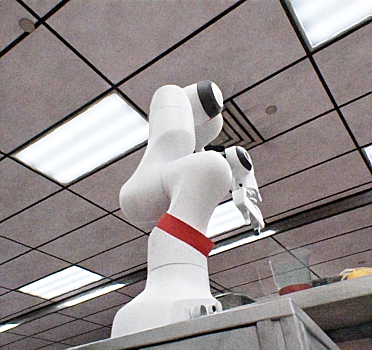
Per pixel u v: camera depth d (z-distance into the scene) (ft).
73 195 12.341
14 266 16.141
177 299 1.803
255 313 1.276
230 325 1.297
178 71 8.668
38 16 7.506
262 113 9.861
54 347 24.475
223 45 8.206
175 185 2.413
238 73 8.809
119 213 13.371
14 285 17.685
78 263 16.344
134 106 9.417
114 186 12.069
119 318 1.810
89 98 9.161
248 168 4.476
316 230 14.140
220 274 17.018
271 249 15.247
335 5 7.717
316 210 13.675
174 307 1.759
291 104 9.678
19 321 20.663
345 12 7.850
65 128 9.963
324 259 16.200
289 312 1.227
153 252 2.222
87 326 21.679
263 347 1.212
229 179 2.457
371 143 11.066
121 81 8.795
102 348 1.495
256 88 9.190
